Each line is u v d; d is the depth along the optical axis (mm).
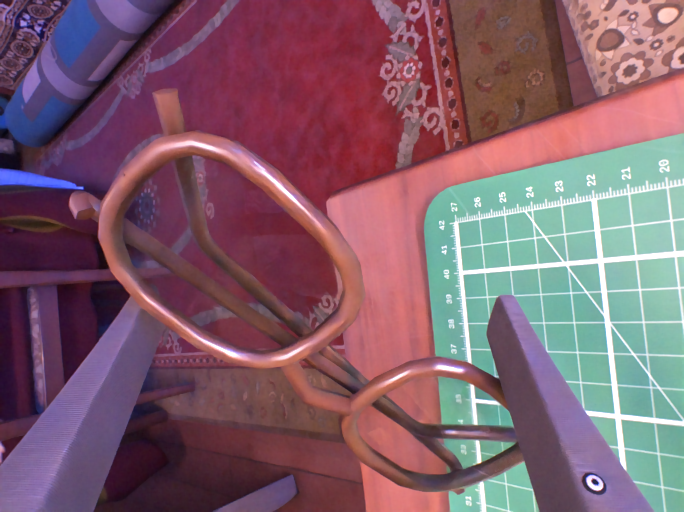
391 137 1038
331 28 1150
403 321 210
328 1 1154
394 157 1035
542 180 165
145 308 99
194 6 1560
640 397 147
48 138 2404
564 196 160
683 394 140
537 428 90
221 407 1517
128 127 1916
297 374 108
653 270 144
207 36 1513
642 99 147
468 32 910
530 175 168
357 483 1140
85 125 2223
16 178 1761
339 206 234
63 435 79
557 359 163
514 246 172
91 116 2172
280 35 1276
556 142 165
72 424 81
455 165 191
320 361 120
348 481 1160
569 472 78
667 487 143
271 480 1363
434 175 198
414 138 998
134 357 101
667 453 143
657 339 144
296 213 86
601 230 153
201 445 1615
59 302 1481
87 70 1855
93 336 1540
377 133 1064
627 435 150
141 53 1822
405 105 1011
